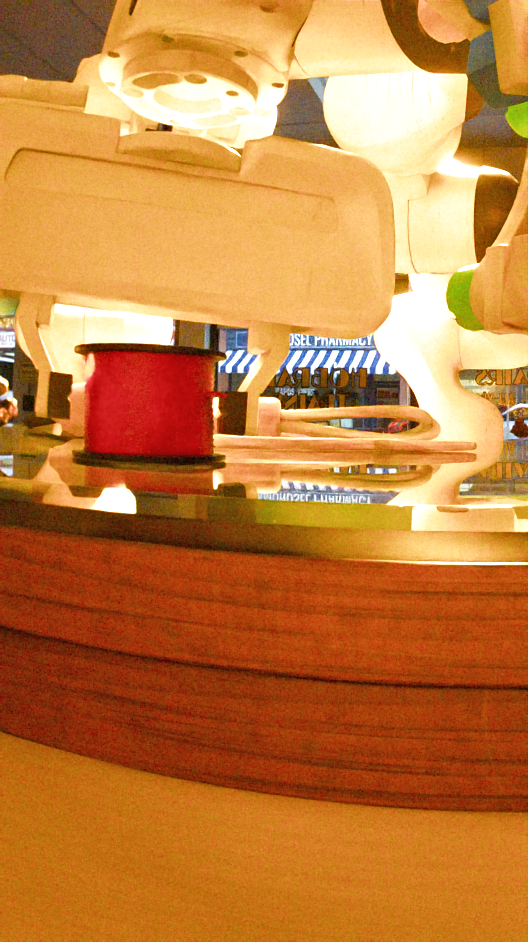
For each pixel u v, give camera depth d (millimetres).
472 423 1028
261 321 302
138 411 251
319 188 312
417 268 768
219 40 268
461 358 1054
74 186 259
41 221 248
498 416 1061
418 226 732
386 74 563
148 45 264
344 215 318
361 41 373
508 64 265
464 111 553
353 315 316
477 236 733
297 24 256
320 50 378
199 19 247
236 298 290
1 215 239
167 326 1042
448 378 1043
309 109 5376
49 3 3410
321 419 499
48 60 4074
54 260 250
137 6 234
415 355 1042
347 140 601
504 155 6326
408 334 1044
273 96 319
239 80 289
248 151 296
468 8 308
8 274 240
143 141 265
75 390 429
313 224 313
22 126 245
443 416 1031
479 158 6323
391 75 561
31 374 6090
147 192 275
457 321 348
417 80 548
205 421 274
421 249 743
